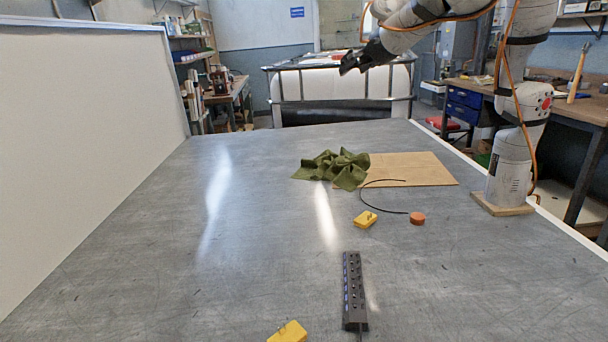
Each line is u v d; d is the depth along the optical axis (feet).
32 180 2.355
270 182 3.630
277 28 16.613
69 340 1.851
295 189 3.410
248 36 16.684
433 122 10.734
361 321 1.708
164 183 3.866
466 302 1.858
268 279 2.176
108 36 3.507
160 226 2.944
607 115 4.740
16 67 2.303
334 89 6.321
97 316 2.002
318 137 5.037
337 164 3.501
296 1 16.121
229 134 5.648
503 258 2.168
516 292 1.893
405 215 2.761
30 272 2.270
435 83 10.056
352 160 3.597
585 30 6.657
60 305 2.118
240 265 2.337
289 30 16.696
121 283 2.267
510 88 2.362
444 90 9.771
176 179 3.950
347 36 25.165
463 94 8.063
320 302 1.952
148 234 2.835
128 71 3.869
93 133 3.104
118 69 3.650
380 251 2.347
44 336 1.894
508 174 2.519
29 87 2.401
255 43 16.859
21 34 2.371
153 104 4.470
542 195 6.956
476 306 1.826
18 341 1.876
